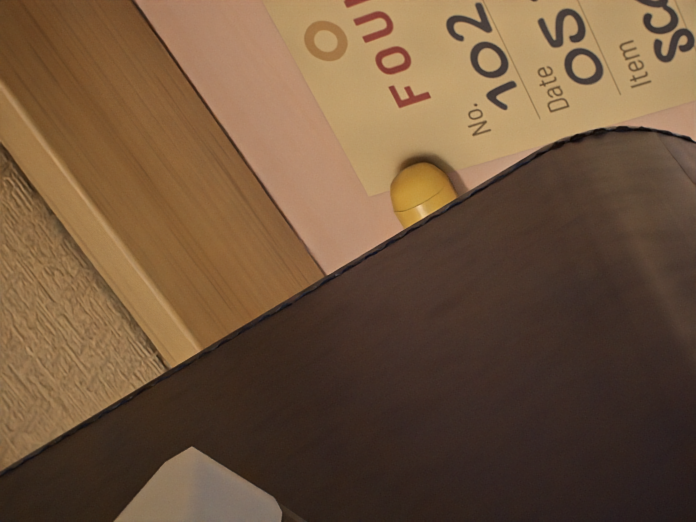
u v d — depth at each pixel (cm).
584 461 10.8
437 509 11.5
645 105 42.9
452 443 12.5
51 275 41.5
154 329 43.1
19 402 39.0
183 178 44.9
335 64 44.9
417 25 43.5
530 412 12.1
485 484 11.4
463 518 11.1
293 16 44.4
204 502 7.0
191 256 44.1
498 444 11.9
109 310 43.0
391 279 17.8
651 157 17.4
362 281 18.4
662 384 11.2
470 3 42.6
